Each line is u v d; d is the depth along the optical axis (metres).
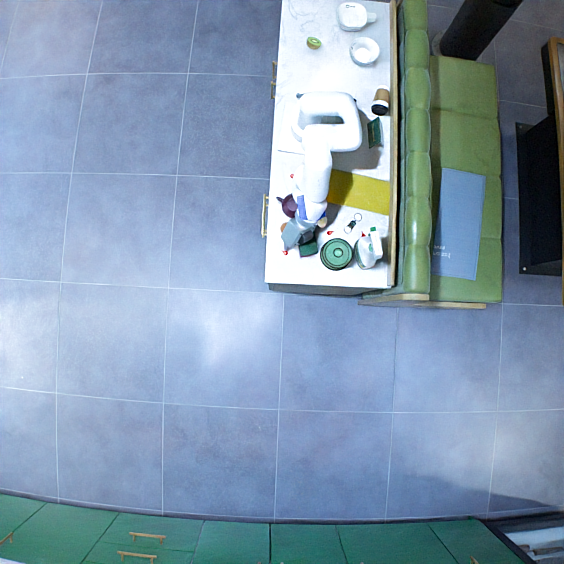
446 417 2.664
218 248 2.652
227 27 2.746
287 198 1.764
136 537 2.136
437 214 2.290
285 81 1.875
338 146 1.457
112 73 2.683
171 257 2.632
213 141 2.691
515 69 2.845
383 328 2.677
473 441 2.664
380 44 1.912
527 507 2.656
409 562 2.038
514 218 2.770
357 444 2.624
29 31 2.670
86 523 2.206
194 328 2.614
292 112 1.845
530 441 2.685
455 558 2.059
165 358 2.593
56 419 2.527
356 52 1.866
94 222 2.618
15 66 2.649
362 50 1.868
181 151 2.676
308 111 1.593
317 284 1.827
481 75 2.367
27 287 2.568
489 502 2.644
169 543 2.118
